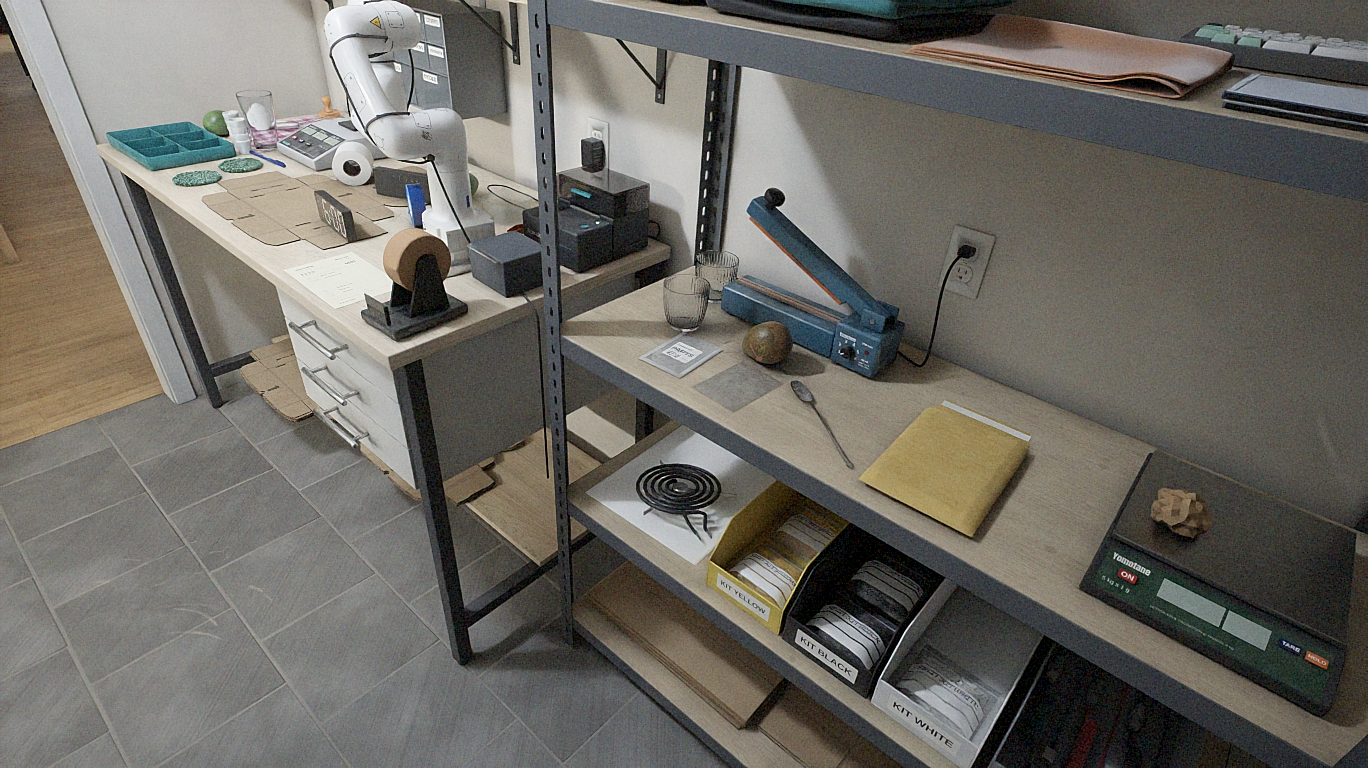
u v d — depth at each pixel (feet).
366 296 3.996
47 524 6.556
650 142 5.124
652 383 3.803
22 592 5.931
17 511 6.663
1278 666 2.445
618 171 5.456
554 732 5.218
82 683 5.311
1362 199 1.692
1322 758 2.266
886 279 4.297
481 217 4.796
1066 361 3.780
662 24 2.828
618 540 4.645
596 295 5.181
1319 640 2.486
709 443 5.509
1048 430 3.668
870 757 4.777
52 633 5.635
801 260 4.049
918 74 2.254
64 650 5.524
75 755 4.878
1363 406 3.030
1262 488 3.402
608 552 6.690
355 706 5.287
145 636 5.666
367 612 5.978
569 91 5.470
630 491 5.006
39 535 6.445
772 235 4.115
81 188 6.850
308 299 4.341
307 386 5.319
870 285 4.386
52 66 6.194
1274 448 3.306
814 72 2.482
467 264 4.745
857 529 4.308
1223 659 2.509
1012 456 3.371
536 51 3.354
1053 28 2.615
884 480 3.173
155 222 6.922
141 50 6.637
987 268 3.865
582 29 3.119
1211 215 3.121
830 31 2.645
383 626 5.875
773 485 4.535
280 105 7.704
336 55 4.123
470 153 6.664
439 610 6.037
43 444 7.448
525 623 5.985
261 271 4.723
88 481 7.041
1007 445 3.433
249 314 8.356
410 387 4.110
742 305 4.378
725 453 5.420
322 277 4.577
